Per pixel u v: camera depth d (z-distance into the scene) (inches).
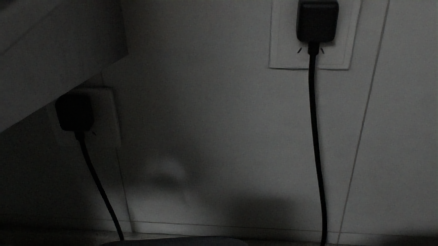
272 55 16.86
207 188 21.94
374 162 19.98
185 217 23.34
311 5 14.64
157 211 23.28
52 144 21.21
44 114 20.18
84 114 18.27
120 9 16.49
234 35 17.01
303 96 18.31
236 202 22.32
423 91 17.64
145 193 22.57
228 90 18.49
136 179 22.05
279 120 19.13
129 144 20.75
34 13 8.59
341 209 21.91
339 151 19.81
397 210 21.59
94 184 22.54
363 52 16.91
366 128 18.94
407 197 21.03
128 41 17.59
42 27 10.42
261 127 19.44
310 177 20.87
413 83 17.48
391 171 20.19
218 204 22.53
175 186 22.07
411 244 22.90
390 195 21.06
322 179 19.51
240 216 22.90
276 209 22.34
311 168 20.54
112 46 15.67
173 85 18.60
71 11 12.05
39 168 22.24
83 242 24.41
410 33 16.29
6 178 22.90
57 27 11.22
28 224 24.94
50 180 22.68
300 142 19.72
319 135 19.40
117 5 16.11
